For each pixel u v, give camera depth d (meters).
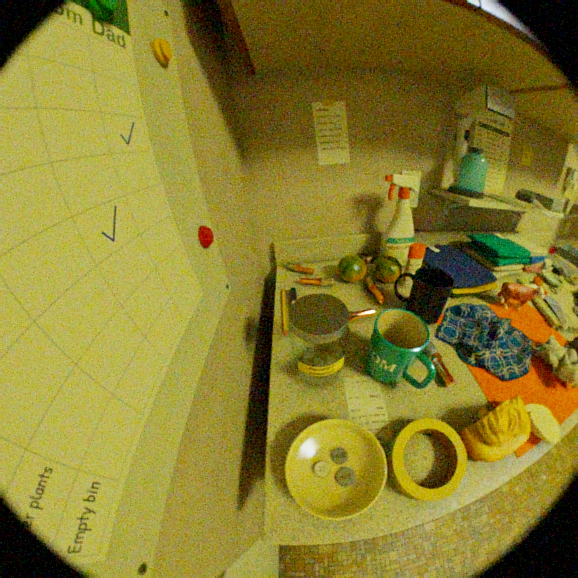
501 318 0.279
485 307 0.317
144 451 0.078
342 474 0.164
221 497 0.149
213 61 0.228
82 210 0.064
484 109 0.208
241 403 0.285
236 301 0.331
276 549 0.368
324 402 0.255
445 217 0.524
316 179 0.493
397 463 0.149
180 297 0.152
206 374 0.192
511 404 0.128
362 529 0.109
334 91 0.356
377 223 0.559
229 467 0.191
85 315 0.065
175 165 0.148
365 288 0.468
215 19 0.203
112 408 0.068
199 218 0.198
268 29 0.174
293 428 0.229
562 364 0.131
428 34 0.135
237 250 0.365
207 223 0.218
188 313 0.162
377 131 0.406
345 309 0.234
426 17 0.099
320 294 0.265
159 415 0.101
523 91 0.153
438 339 0.302
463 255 0.468
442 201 0.498
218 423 0.195
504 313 0.299
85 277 0.067
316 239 0.571
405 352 0.206
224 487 0.163
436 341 0.300
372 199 0.517
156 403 0.102
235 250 0.352
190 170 0.176
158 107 0.111
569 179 0.289
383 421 0.213
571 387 0.105
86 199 0.066
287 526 0.124
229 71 0.326
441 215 0.525
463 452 0.130
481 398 0.188
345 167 0.470
